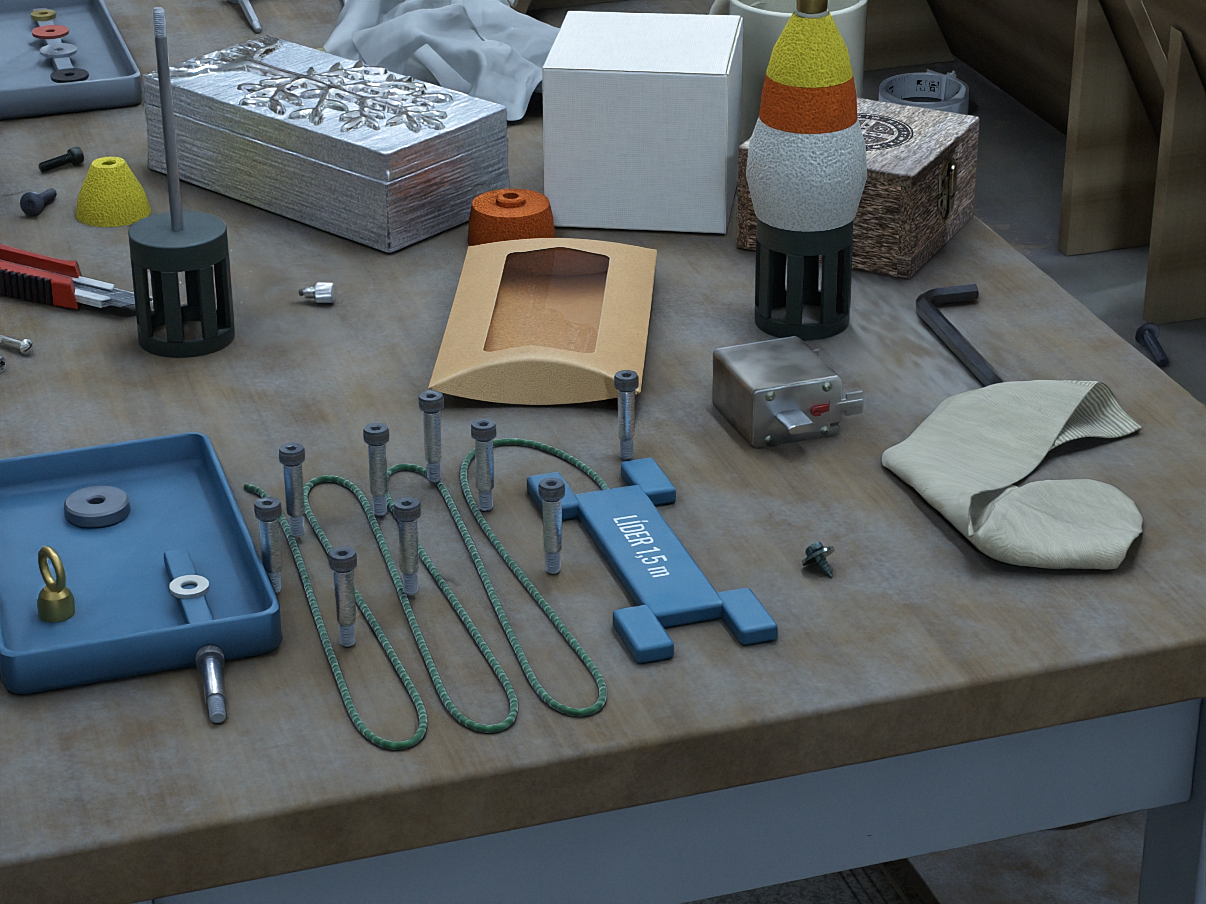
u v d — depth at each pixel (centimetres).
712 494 116.4
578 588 109.0
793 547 112.1
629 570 108.8
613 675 103.0
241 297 136.0
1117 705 105.3
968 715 103.1
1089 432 120.1
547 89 140.4
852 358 129.0
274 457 119.8
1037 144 172.5
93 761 97.8
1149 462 118.9
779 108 126.0
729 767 100.6
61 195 149.0
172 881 94.9
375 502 114.1
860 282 137.3
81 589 108.4
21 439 121.6
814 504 115.5
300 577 110.0
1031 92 175.1
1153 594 108.4
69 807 95.2
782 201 127.3
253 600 107.4
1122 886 196.5
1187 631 105.7
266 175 145.5
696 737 99.4
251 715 100.5
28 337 131.7
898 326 132.3
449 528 113.7
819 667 103.4
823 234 128.4
